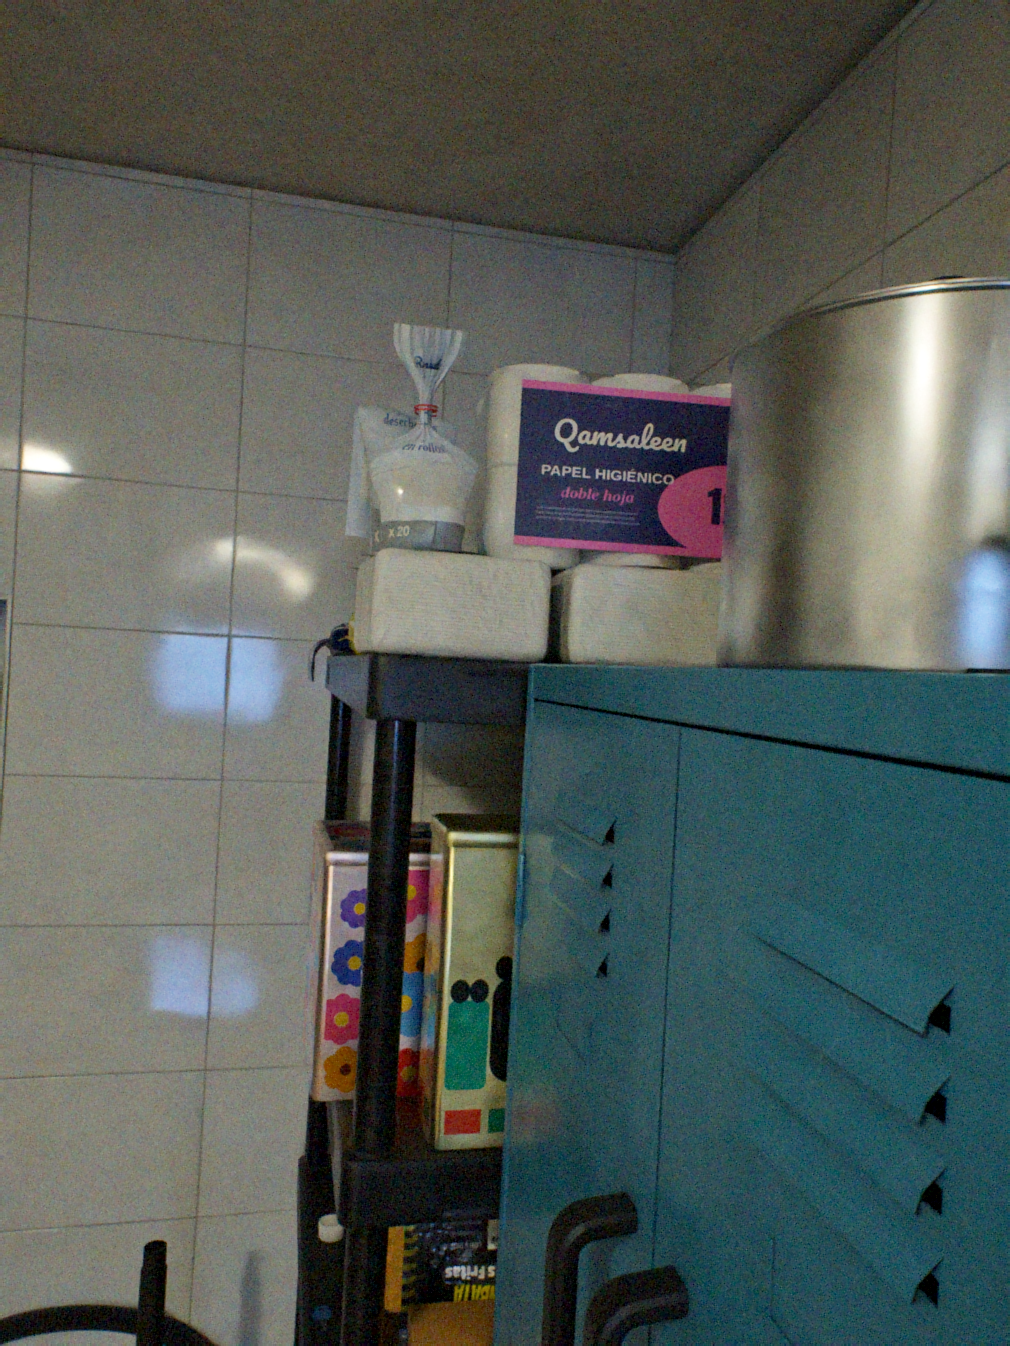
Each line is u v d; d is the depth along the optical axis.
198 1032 1.745
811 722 0.402
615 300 1.890
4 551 1.665
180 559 1.726
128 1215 1.725
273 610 1.761
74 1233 1.706
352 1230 0.878
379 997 0.873
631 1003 0.585
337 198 1.762
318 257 1.769
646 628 0.919
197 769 1.738
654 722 0.572
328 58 1.359
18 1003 1.681
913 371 0.604
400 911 0.879
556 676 0.779
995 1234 0.291
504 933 0.898
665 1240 0.521
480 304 1.834
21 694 1.674
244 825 1.756
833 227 1.347
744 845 0.455
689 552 0.988
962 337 0.594
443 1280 1.022
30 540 1.673
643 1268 0.548
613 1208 0.561
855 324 0.625
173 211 1.715
